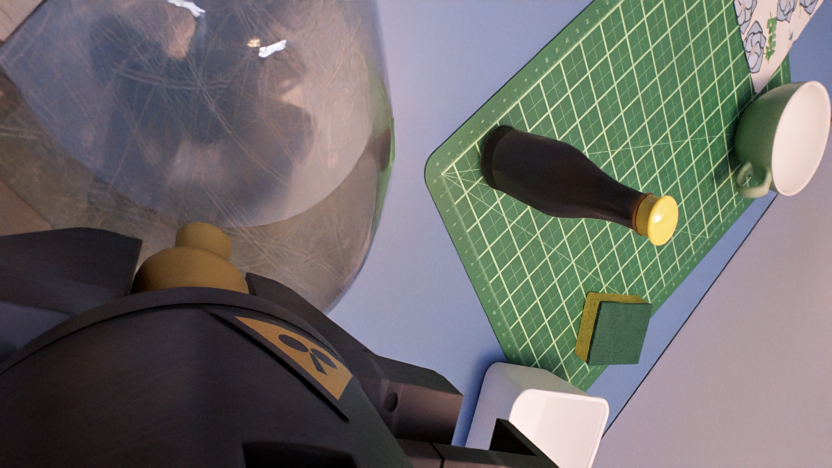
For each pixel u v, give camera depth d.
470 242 0.407
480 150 0.390
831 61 0.567
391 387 0.084
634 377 0.551
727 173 0.530
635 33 0.429
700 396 0.507
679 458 0.485
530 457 0.096
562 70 0.405
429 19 0.349
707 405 0.497
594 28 0.409
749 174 0.508
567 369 0.496
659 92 0.458
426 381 0.092
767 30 0.500
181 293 0.052
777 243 0.549
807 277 0.506
